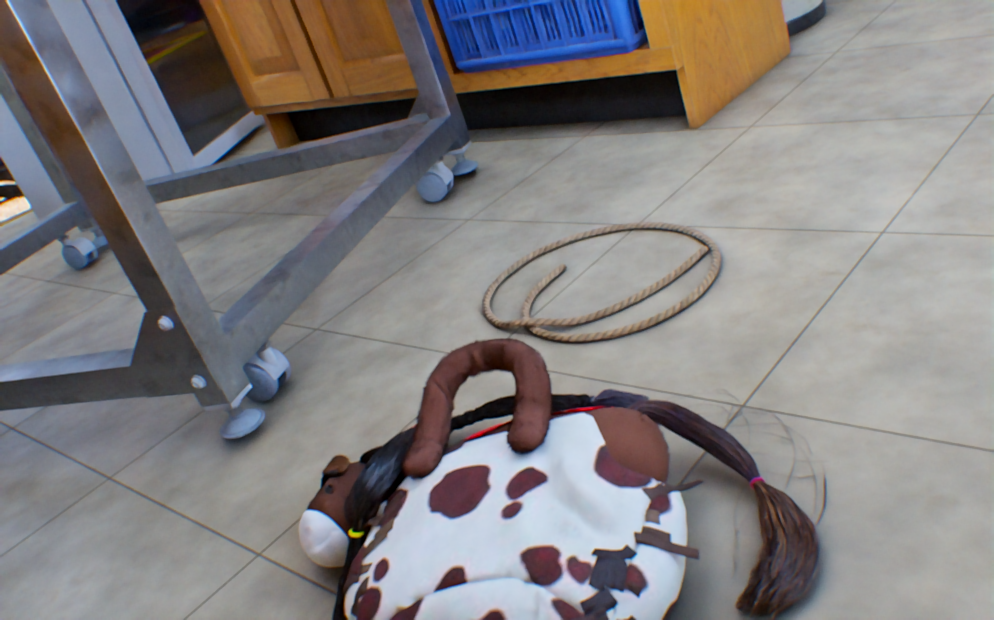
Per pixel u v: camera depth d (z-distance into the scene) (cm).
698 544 63.2
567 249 114.0
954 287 80.4
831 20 166.3
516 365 65.9
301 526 70.2
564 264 108.6
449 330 104.6
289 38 183.9
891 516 59.9
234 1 189.2
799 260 93.3
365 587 57.9
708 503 66.4
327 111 205.8
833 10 171.7
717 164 122.9
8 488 104.9
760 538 61.9
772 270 93.2
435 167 144.6
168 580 79.2
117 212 83.8
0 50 77.9
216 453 96.5
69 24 198.2
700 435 67.5
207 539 82.9
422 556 57.0
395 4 139.3
